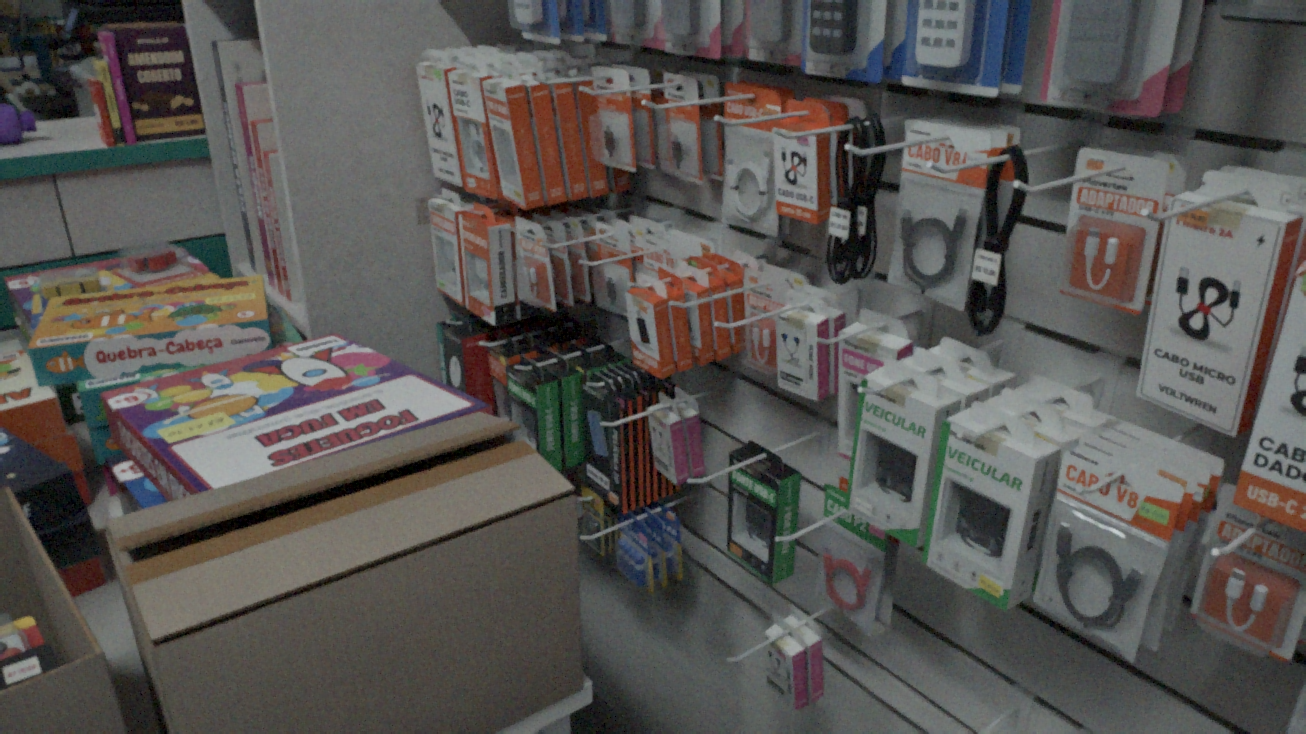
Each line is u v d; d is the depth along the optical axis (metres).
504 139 1.257
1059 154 0.851
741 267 1.123
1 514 0.784
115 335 1.072
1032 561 0.803
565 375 1.357
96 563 0.959
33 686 0.582
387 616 0.690
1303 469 0.592
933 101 0.939
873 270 1.058
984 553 0.830
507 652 0.774
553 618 0.791
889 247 1.031
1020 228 0.900
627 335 1.489
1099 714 0.965
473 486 0.750
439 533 0.697
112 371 1.081
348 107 1.359
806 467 1.229
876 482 0.936
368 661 0.694
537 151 1.234
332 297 1.439
